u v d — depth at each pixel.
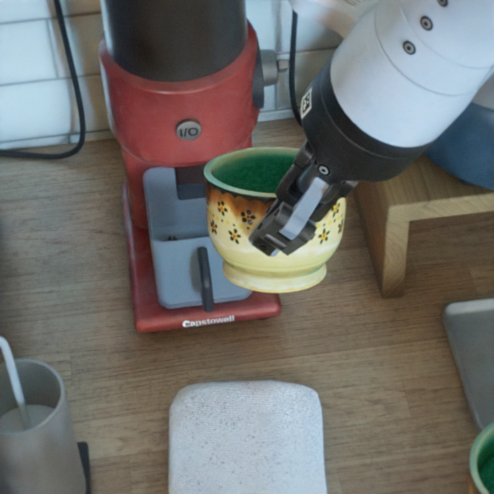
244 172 0.923
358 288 1.250
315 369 1.184
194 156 1.137
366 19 0.681
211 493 1.061
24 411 0.995
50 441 0.982
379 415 1.145
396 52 0.654
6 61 1.323
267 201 0.839
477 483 1.003
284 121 1.425
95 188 1.363
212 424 1.109
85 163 1.390
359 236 1.299
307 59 1.372
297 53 1.365
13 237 1.317
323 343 1.205
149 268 1.244
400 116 0.680
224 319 1.206
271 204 0.840
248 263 0.866
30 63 1.329
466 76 0.650
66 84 1.354
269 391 1.133
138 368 1.193
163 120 1.107
